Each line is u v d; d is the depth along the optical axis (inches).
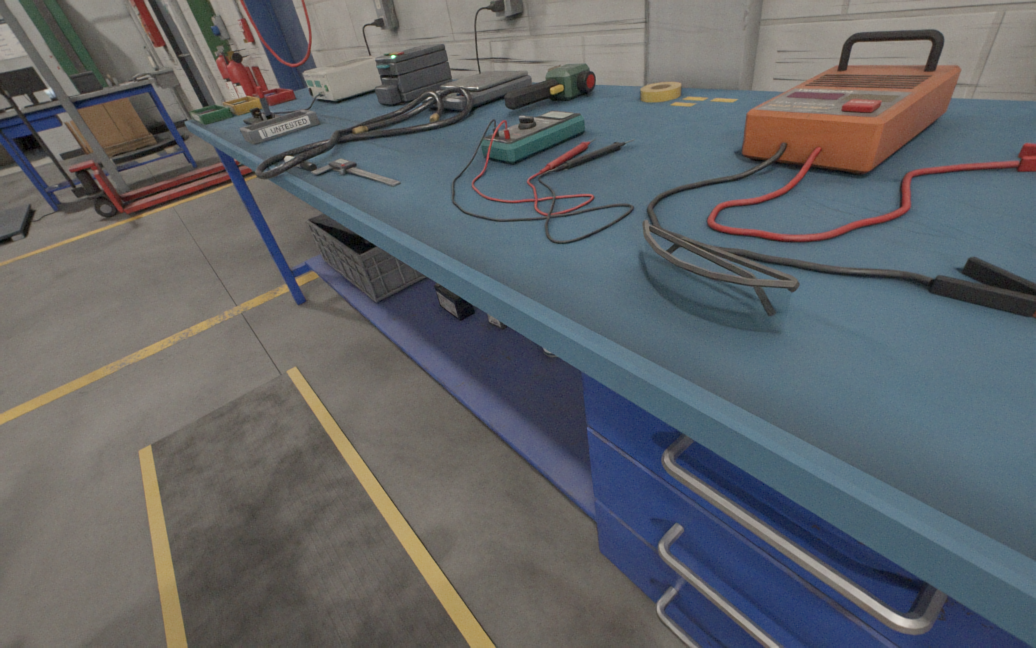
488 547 47.41
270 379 76.05
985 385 11.45
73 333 100.97
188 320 96.93
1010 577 8.32
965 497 9.45
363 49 84.21
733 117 30.89
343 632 43.07
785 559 15.79
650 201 22.84
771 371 12.94
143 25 251.90
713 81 37.60
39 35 269.11
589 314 16.40
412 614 43.31
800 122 21.66
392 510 52.47
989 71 27.19
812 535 14.27
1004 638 11.04
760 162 24.36
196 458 64.20
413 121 46.38
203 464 63.07
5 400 84.29
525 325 17.84
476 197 27.14
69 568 53.75
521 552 46.44
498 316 19.31
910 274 14.71
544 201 25.01
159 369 83.95
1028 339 12.34
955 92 28.69
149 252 133.58
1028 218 16.59
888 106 20.34
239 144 51.95
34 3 253.29
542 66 53.42
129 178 218.33
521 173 29.11
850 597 11.99
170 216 158.43
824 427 11.26
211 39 176.67
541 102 43.66
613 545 26.98
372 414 65.60
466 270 20.41
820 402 11.86
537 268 19.53
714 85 37.69
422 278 77.02
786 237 17.83
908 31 23.21
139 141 260.26
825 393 12.05
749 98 33.68
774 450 11.14
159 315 100.96
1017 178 18.86
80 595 50.77
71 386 84.24
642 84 44.79
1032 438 10.19
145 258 130.24
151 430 70.84
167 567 51.48
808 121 21.39
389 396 67.99
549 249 20.67
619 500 23.48
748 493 15.61
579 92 42.37
